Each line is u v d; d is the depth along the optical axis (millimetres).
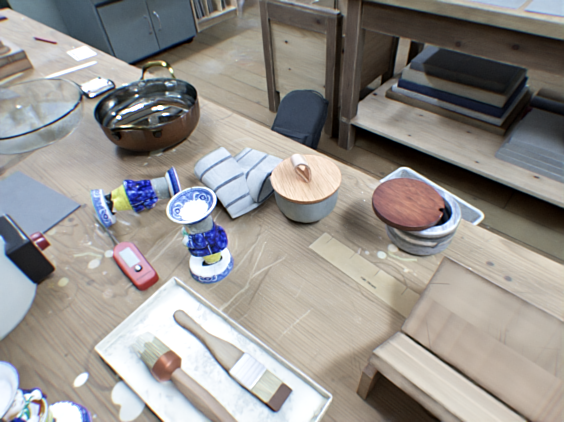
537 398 378
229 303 508
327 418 404
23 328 496
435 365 403
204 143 771
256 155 731
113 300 519
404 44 3182
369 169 2060
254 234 592
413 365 375
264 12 2056
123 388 436
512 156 1701
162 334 479
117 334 478
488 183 1940
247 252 568
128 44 2963
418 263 540
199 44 3379
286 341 467
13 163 753
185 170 713
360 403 413
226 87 2791
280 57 2204
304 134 1944
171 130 704
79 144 789
